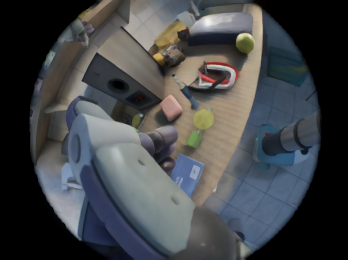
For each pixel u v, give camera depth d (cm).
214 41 32.1
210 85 28.4
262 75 91.6
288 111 67.8
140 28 40.5
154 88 34.7
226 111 25.1
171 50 34.1
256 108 90.4
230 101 25.1
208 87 27.7
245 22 21.6
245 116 22.0
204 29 31.3
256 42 23.3
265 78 88.9
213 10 48.2
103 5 12.2
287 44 51.1
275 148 43.8
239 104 23.6
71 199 15.7
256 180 72.7
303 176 42.9
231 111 24.3
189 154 27.4
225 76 25.1
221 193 87.0
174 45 34.6
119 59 21.5
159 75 39.6
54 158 21.5
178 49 34.5
